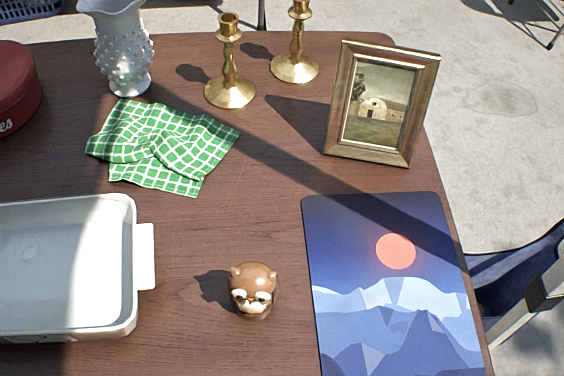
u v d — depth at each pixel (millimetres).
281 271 700
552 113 2010
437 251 728
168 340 631
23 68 798
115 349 617
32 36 2098
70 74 903
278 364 623
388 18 2296
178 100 876
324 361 625
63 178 766
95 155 784
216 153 809
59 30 2125
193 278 685
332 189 786
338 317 661
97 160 790
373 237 736
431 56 696
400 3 2382
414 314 669
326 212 756
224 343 634
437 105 1974
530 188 1761
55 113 844
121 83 848
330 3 2333
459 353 638
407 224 753
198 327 644
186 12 2228
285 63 922
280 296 678
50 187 754
